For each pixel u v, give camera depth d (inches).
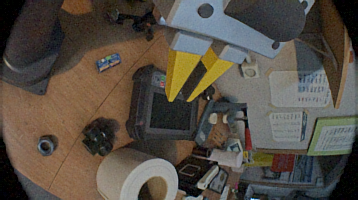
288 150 33.46
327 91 17.28
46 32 4.07
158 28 17.62
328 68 12.49
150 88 14.68
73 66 10.38
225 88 28.32
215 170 16.92
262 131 32.99
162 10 2.26
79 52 10.73
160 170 11.49
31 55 4.68
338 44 7.91
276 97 24.05
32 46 3.94
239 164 22.41
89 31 11.28
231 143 29.64
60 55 9.45
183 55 3.34
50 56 6.74
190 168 17.90
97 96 12.07
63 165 9.12
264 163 55.83
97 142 10.46
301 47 15.70
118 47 13.64
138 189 9.73
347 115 16.99
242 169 31.36
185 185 15.30
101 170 11.05
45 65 6.52
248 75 22.05
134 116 13.54
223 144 28.33
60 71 9.53
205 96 22.87
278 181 60.45
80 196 9.65
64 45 9.64
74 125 10.34
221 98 29.55
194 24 2.24
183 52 3.27
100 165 11.51
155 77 15.16
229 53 3.59
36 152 7.51
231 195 34.24
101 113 12.29
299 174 55.68
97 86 12.08
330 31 9.19
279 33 2.27
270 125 30.19
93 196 10.60
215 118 24.40
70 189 9.11
